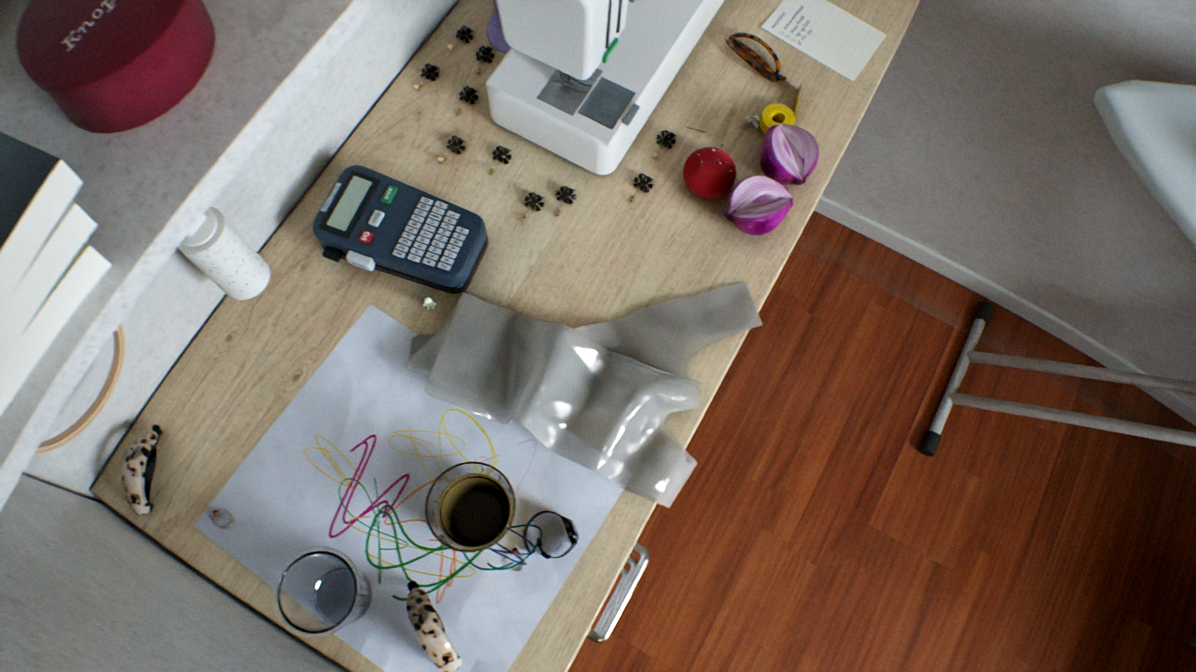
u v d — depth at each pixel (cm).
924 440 164.9
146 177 43.3
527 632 81.6
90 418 73.0
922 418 168.9
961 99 134.9
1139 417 170.0
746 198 93.0
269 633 77.7
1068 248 151.0
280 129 87.2
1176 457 167.1
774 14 107.6
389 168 98.6
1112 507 163.3
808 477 164.3
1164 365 161.3
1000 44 119.8
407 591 82.6
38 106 45.0
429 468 86.7
